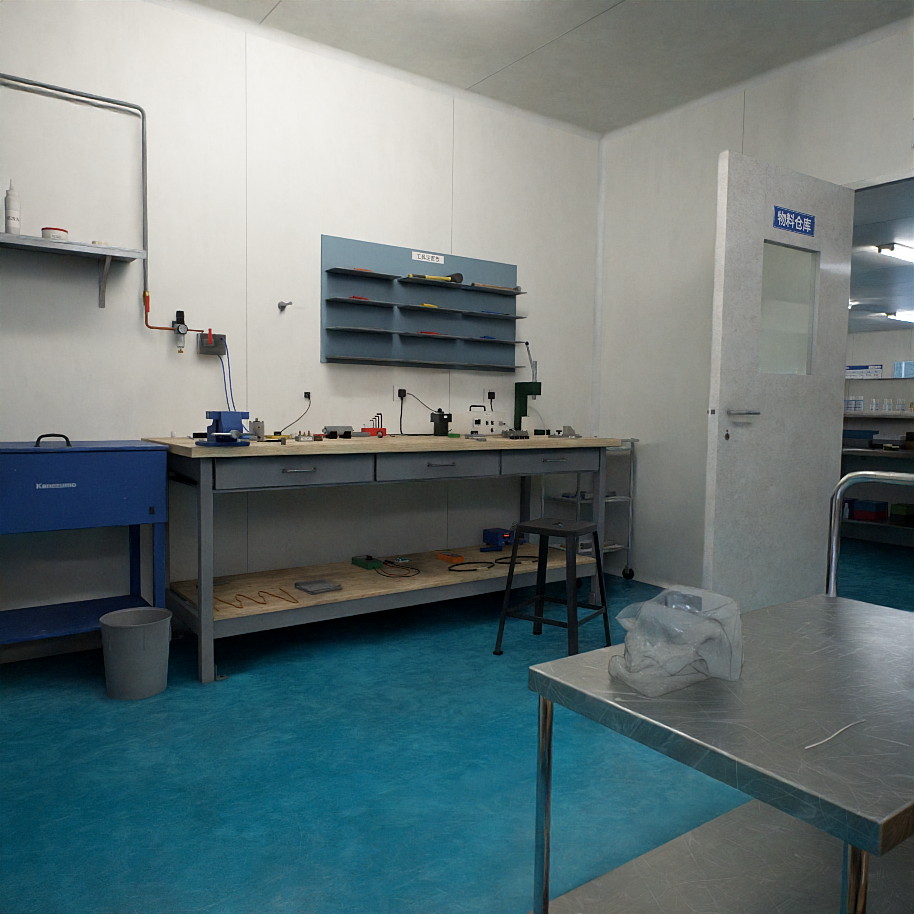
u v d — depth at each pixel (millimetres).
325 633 3390
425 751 2250
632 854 1747
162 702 2585
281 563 3636
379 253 3826
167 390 3275
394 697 2661
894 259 8331
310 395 3668
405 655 3109
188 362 3319
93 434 3114
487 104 4169
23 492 2550
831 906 1271
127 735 2326
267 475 2848
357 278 3762
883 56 3340
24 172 2912
